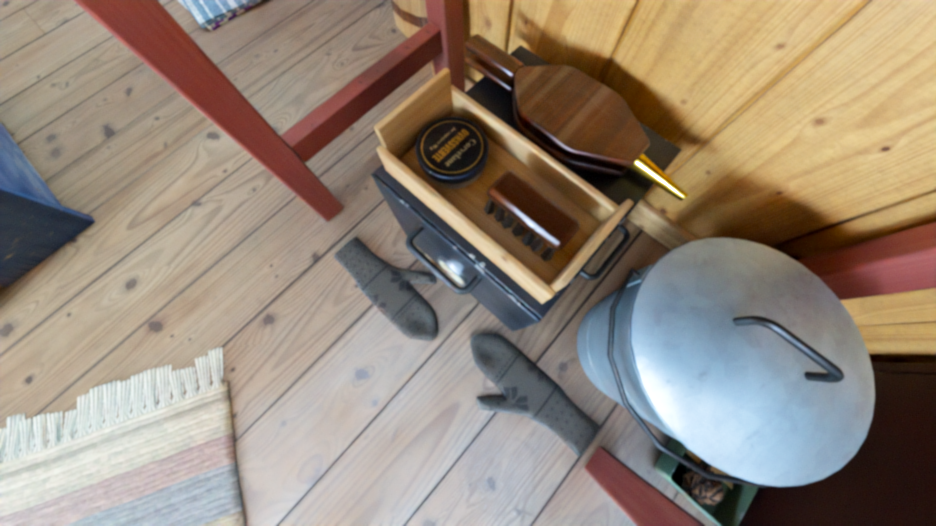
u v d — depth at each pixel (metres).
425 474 0.461
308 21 0.742
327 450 0.470
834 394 0.256
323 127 0.442
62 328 0.526
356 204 0.595
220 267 0.558
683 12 0.310
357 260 0.550
